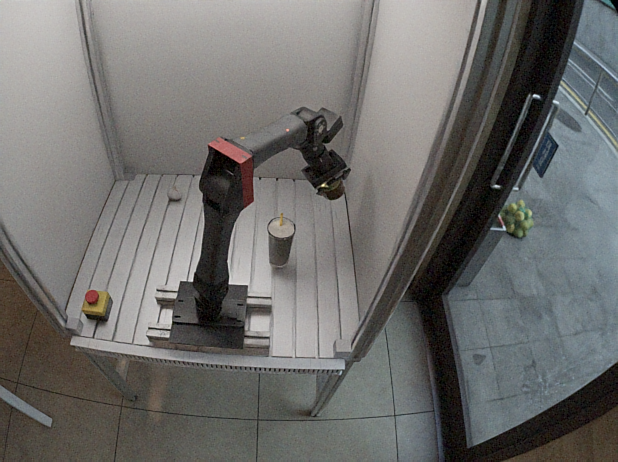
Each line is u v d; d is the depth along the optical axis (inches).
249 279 43.54
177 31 37.85
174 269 44.10
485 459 37.44
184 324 37.60
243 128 48.39
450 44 18.52
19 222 30.15
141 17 36.16
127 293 41.71
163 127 48.44
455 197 56.70
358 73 39.67
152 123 47.93
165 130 48.82
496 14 11.87
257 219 50.07
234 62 41.08
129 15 35.83
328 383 45.61
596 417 19.95
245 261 45.14
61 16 30.60
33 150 31.34
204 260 32.76
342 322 40.22
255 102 45.30
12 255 27.17
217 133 49.11
